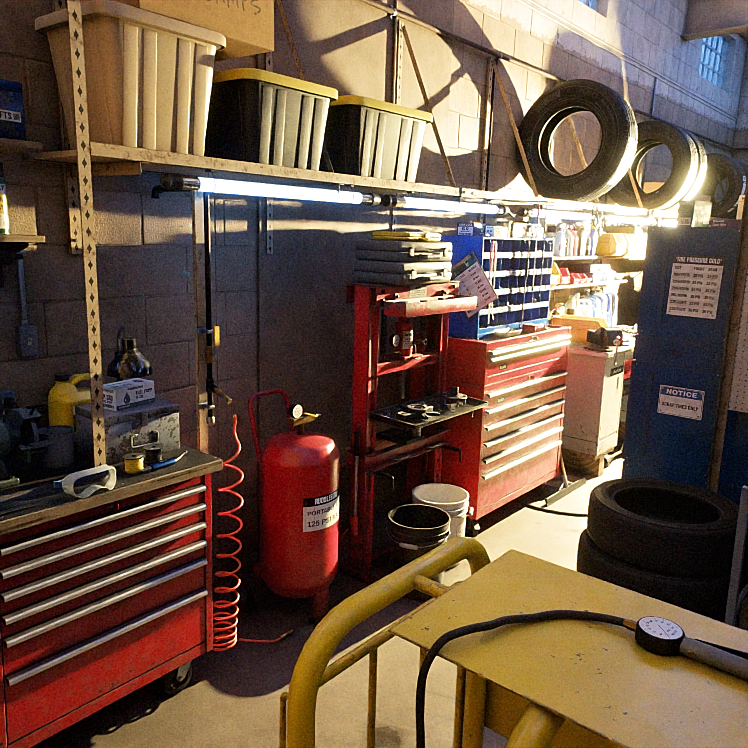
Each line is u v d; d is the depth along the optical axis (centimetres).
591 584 129.0
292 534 298.6
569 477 510.5
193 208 259.1
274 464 295.3
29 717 213.8
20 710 211.2
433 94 410.4
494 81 455.9
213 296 312.6
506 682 100.1
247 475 344.1
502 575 131.1
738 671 102.6
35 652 211.9
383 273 326.8
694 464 338.2
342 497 400.8
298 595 306.5
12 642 203.5
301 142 280.9
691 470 339.5
